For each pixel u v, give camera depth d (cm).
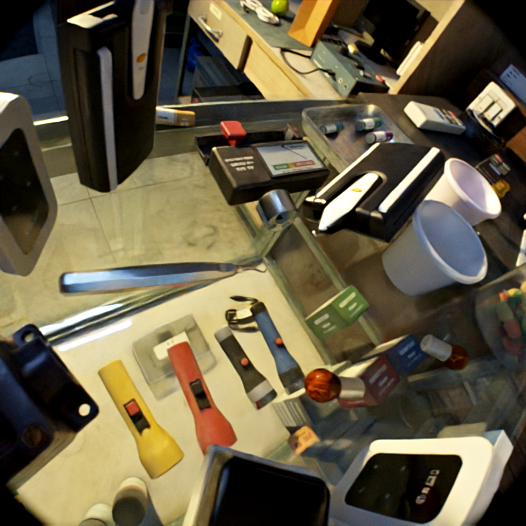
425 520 10.8
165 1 16.2
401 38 83.4
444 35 54.4
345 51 69.8
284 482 13.6
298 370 44.4
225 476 12.9
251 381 41.8
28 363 12.6
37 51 157.2
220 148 25.4
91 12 13.0
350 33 103.2
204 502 13.2
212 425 36.2
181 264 20.2
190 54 183.8
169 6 16.6
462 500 10.2
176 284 20.0
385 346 50.3
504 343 28.7
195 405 37.4
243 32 76.9
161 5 15.9
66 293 16.8
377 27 90.0
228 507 12.1
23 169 14.3
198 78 176.7
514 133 59.3
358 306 47.0
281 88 75.7
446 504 10.7
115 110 17.3
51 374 13.0
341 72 67.8
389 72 94.6
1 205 13.1
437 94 76.6
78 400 15.1
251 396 41.3
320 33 82.5
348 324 44.8
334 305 45.6
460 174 35.1
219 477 13.0
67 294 16.9
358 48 95.4
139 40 15.6
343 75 67.5
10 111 11.8
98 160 19.7
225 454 14.4
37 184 16.2
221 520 11.7
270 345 46.5
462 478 11.3
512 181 55.0
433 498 11.6
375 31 90.8
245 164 25.4
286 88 74.3
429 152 26.5
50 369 13.0
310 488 13.8
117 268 18.5
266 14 77.6
